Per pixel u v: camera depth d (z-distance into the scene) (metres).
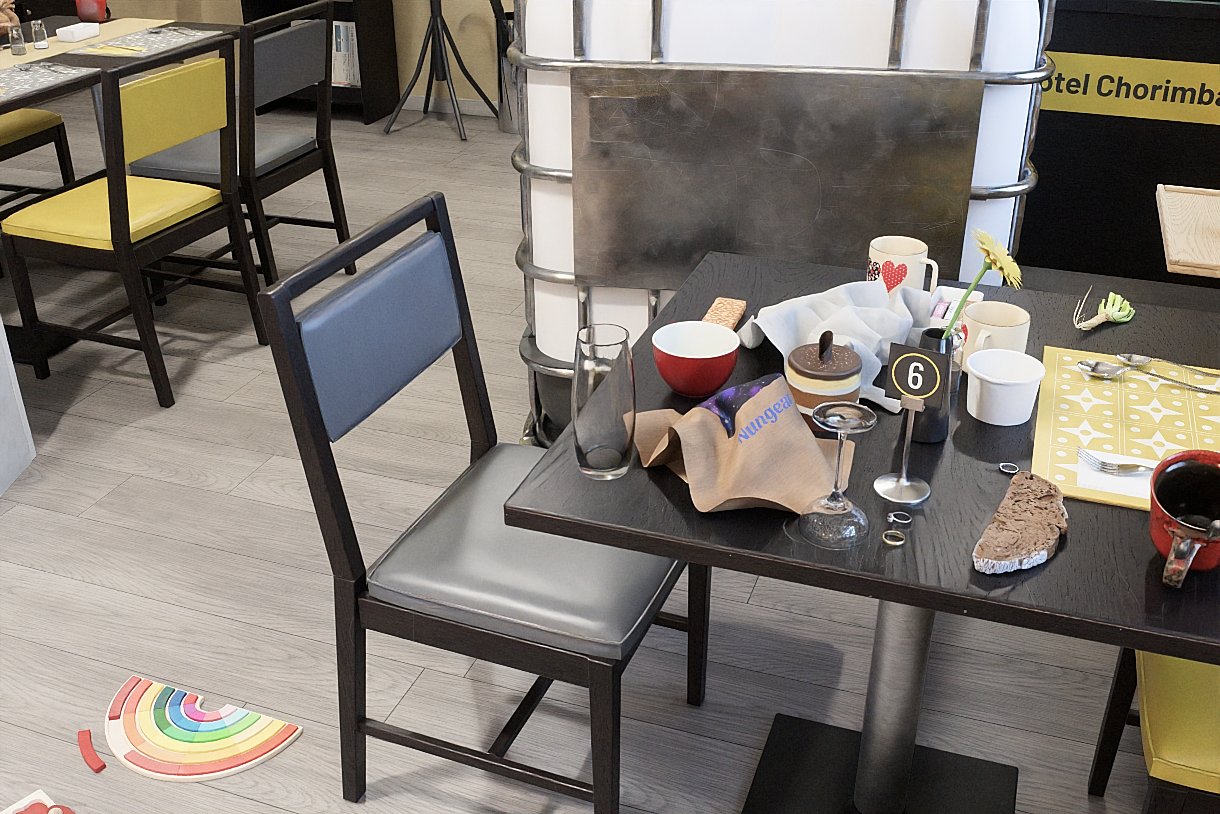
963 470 1.308
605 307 2.448
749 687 2.113
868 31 2.128
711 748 1.980
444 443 2.895
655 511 1.239
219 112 3.056
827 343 1.389
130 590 2.372
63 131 4.044
